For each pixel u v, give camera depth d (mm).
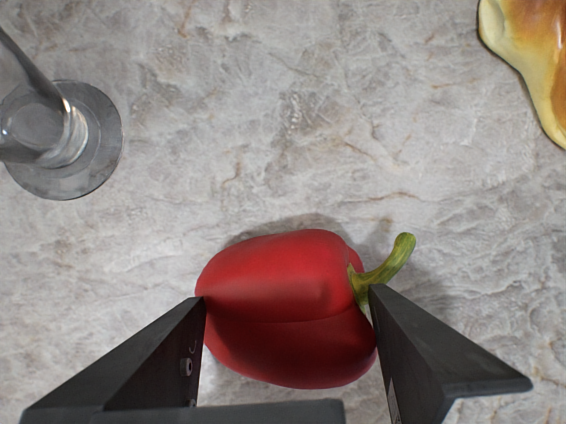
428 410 101
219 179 260
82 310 252
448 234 260
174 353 141
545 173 265
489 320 257
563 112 243
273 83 265
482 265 259
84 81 263
